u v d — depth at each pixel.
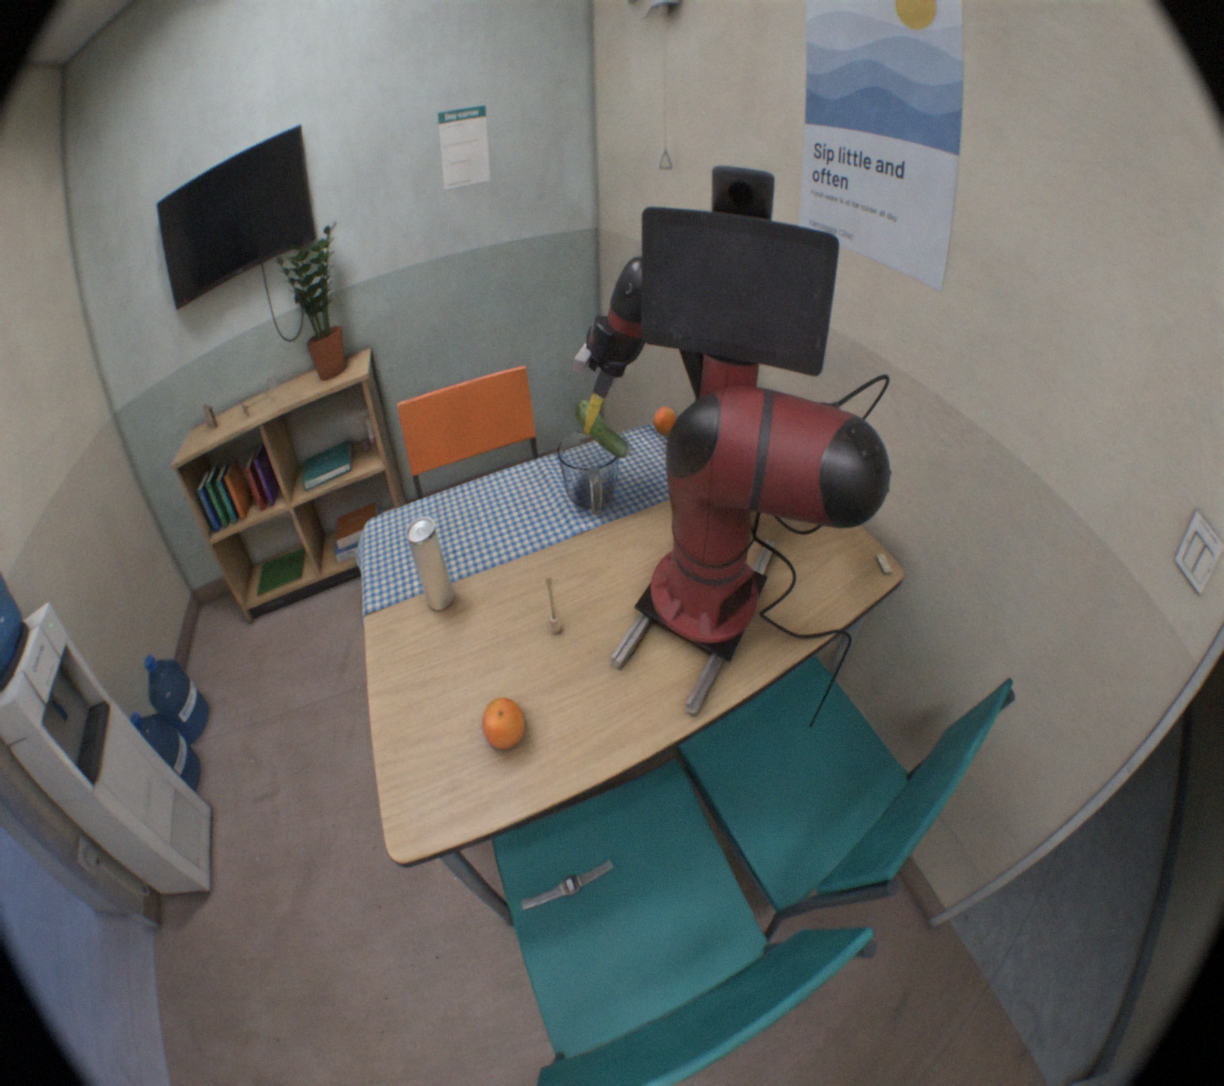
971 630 0.740
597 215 1.937
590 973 0.631
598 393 0.910
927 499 0.810
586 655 0.784
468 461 2.278
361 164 1.360
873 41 0.539
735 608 0.781
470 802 0.596
